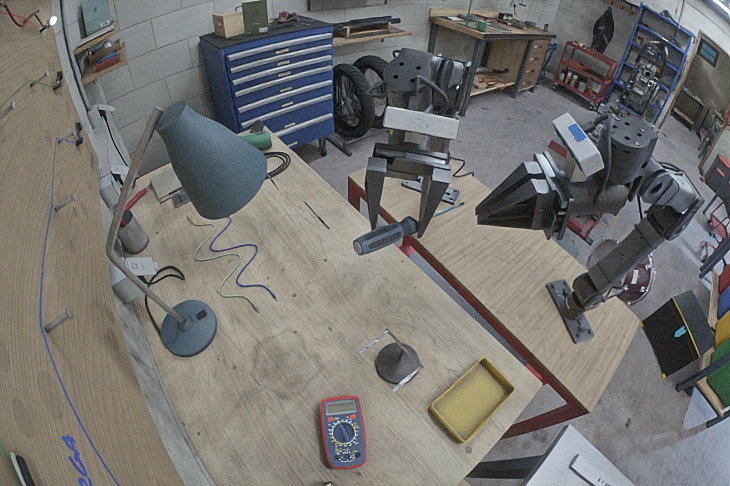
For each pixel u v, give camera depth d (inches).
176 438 16.65
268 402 21.37
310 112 75.92
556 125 12.99
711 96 152.52
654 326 56.13
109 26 33.13
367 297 28.16
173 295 26.32
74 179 18.65
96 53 35.46
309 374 23.18
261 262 29.72
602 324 28.56
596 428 45.60
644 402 47.90
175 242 30.37
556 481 15.88
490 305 29.67
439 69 17.48
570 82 154.97
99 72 30.65
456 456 19.63
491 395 22.69
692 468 33.51
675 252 78.33
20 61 8.21
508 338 28.69
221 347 23.77
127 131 61.21
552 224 13.77
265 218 33.50
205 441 18.65
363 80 78.79
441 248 33.98
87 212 19.67
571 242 74.94
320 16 76.75
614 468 15.81
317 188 37.19
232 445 18.84
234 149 16.11
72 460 5.16
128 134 61.87
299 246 31.35
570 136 12.06
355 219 34.29
